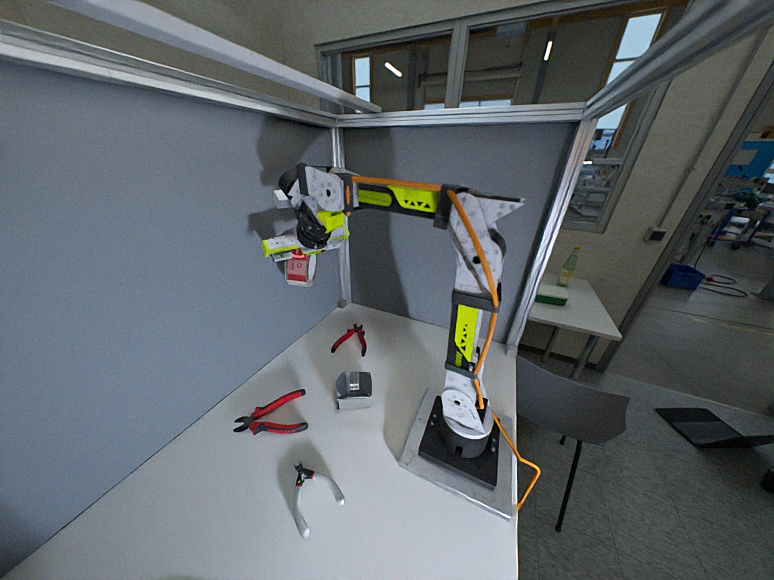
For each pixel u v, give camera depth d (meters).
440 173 0.674
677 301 3.015
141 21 0.240
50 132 0.297
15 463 0.328
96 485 0.411
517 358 0.914
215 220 0.490
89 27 1.113
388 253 0.848
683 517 1.141
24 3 0.965
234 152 0.495
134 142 0.363
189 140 0.423
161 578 0.341
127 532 0.381
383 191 0.338
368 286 0.945
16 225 0.290
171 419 0.497
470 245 0.310
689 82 1.203
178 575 0.344
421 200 0.316
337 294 0.961
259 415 0.547
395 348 0.773
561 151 0.551
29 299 0.309
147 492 0.427
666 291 3.256
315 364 0.705
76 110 0.310
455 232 0.312
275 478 0.451
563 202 0.565
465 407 0.424
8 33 0.246
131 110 0.354
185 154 0.422
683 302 2.996
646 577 0.970
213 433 0.521
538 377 0.882
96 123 0.327
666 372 1.955
